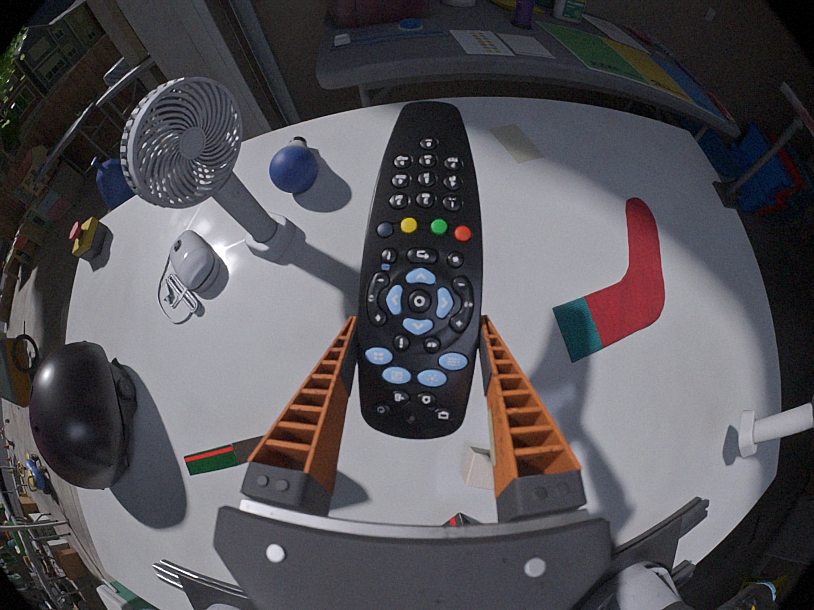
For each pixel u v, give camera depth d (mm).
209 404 276
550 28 465
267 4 530
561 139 342
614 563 168
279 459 98
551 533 57
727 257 278
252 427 267
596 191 315
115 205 1269
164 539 225
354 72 423
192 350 294
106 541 209
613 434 241
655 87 397
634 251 288
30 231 1369
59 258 1433
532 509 66
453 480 244
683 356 252
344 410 124
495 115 358
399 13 446
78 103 967
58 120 903
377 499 243
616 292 277
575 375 261
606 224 302
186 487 249
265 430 266
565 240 299
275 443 90
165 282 315
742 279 266
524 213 311
